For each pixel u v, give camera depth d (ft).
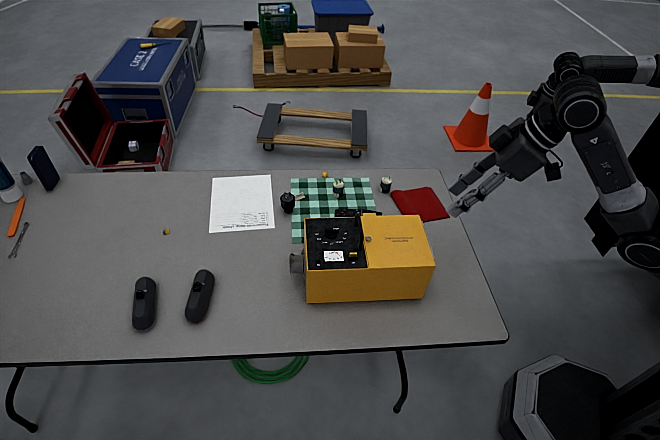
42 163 4.410
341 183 4.689
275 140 8.997
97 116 8.312
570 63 3.451
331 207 4.636
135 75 8.654
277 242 4.233
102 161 7.742
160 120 8.813
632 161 5.786
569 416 4.647
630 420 4.137
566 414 4.662
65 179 4.743
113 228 4.247
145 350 3.332
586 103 1.861
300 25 14.312
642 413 3.988
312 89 11.431
